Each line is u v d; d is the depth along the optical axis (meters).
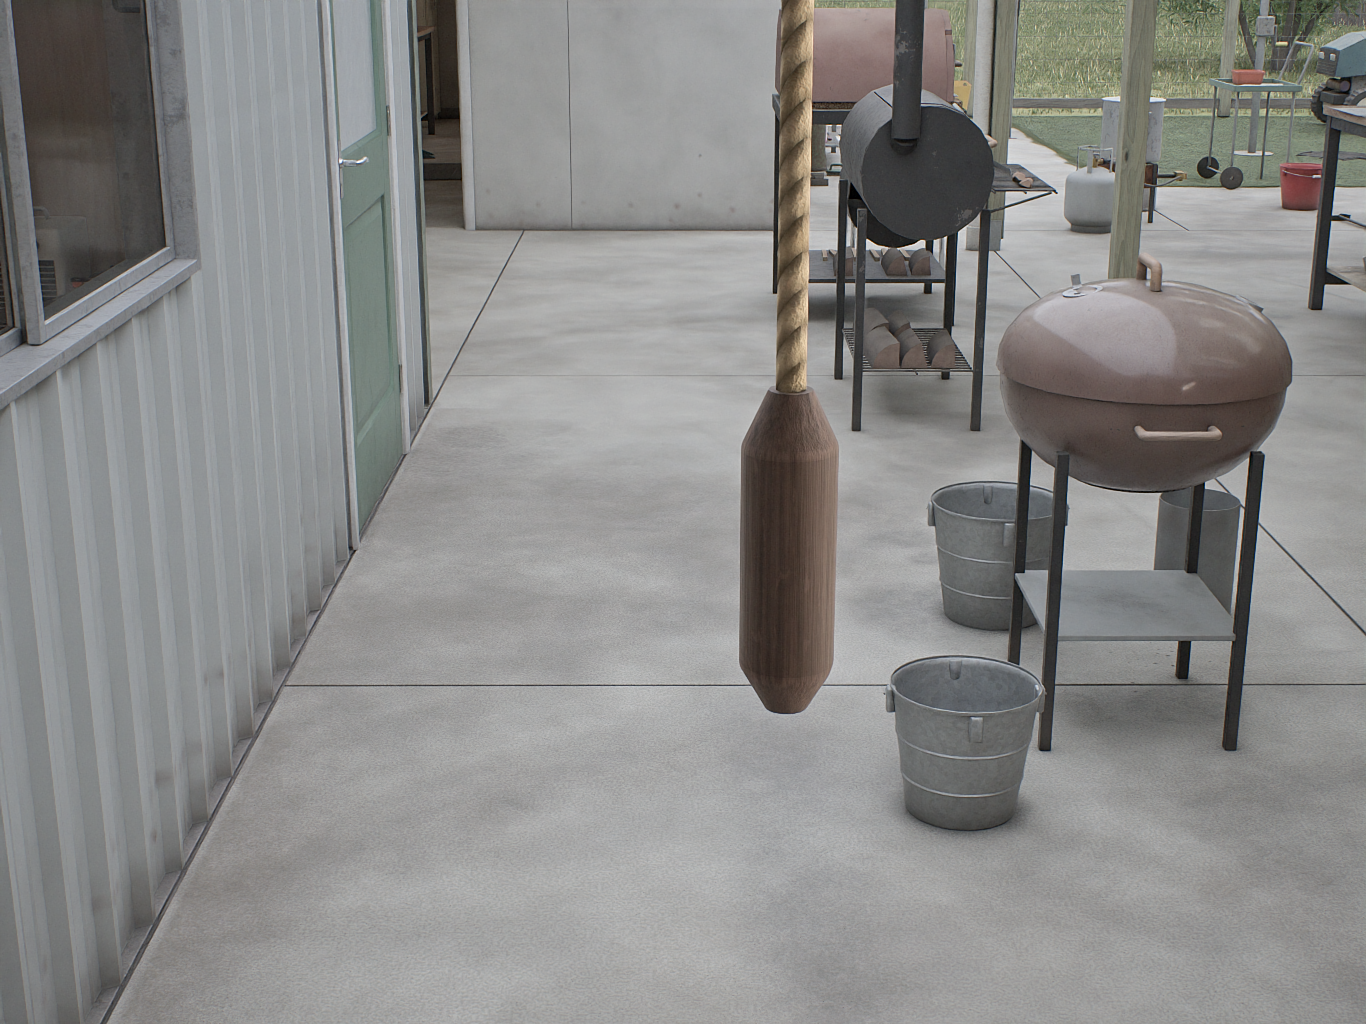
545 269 9.166
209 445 3.599
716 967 2.998
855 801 3.570
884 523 5.244
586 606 4.598
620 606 4.598
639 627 4.460
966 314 8.102
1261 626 4.471
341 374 4.897
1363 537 5.128
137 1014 2.866
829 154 13.887
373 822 3.484
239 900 3.203
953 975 2.976
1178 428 3.504
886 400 6.617
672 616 4.532
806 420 0.481
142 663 3.156
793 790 3.615
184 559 3.333
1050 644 3.719
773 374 7.003
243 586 3.770
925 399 6.632
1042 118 16.579
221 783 3.642
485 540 5.094
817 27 7.661
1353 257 9.528
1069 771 3.698
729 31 10.046
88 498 2.870
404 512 5.339
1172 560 4.428
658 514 5.323
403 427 5.907
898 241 6.834
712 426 6.268
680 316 8.053
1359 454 5.941
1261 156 13.801
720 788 3.623
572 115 10.176
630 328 7.810
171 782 3.255
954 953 3.040
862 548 5.032
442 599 4.645
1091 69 21.939
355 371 5.092
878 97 6.424
